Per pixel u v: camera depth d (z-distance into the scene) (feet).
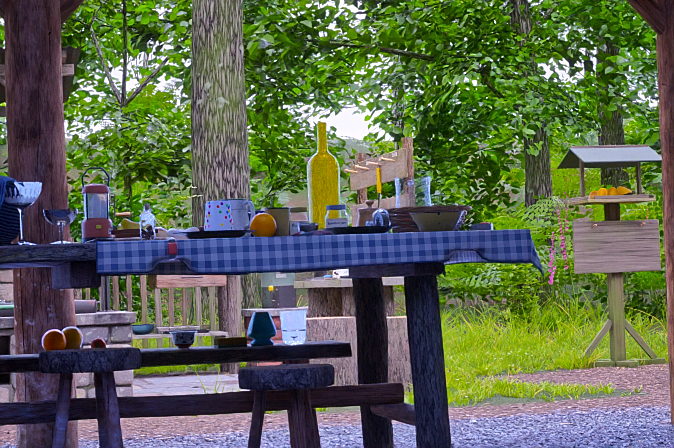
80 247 14.124
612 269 36.226
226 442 22.100
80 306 30.816
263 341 16.867
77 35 112.369
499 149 70.929
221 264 14.344
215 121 52.029
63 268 14.966
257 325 16.854
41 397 20.013
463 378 32.378
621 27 53.655
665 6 22.287
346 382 28.391
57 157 20.234
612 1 54.847
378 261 14.666
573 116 55.193
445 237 14.827
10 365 16.105
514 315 50.173
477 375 34.540
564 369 35.881
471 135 75.843
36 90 20.141
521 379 33.035
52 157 20.181
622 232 36.317
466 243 14.870
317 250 14.555
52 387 20.032
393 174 32.962
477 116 73.802
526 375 34.324
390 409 16.201
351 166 36.324
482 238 14.905
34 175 20.099
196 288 42.286
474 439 21.281
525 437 21.208
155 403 15.508
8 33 20.265
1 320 29.889
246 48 68.639
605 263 36.196
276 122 85.823
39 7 20.196
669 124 22.237
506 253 14.922
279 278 40.048
